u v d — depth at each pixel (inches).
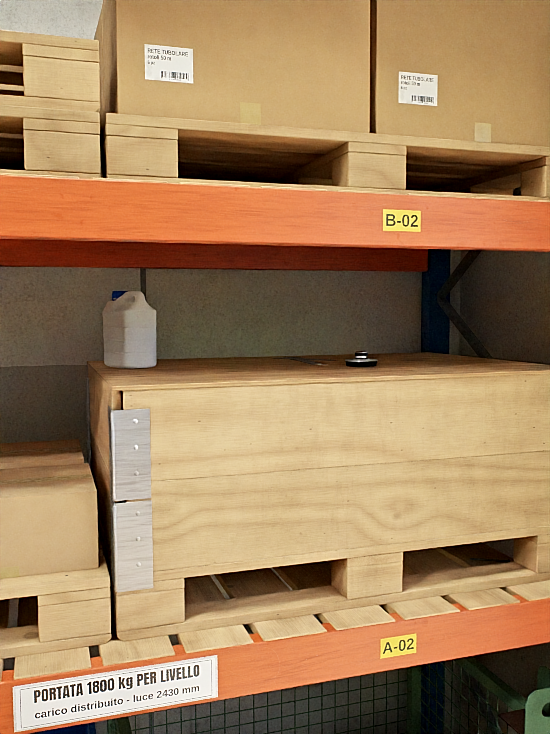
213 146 65.38
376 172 64.67
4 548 59.34
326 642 62.45
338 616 65.33
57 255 87.85
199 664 58.88
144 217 55.16
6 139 62.32
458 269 98.32
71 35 89.55
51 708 55.44
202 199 56.44
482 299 103.65
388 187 65.14
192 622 62.30
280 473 63.91
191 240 56.44
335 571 69.24
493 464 70.76
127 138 57.80
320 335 102.56
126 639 60.61
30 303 90.26
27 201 52.51
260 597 67.54
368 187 64.57
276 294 100.12
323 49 63.05
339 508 65.93
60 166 56.38
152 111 59.16
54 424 92.17
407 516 68.18
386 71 65.31
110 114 57.27
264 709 103.92
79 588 59.11
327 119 63.60
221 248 94.06
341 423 65.41
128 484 59.71
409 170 77.16
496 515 71.28
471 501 70.27
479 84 68.15
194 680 58.84
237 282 98.28
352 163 63.90
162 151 58.72
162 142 58.67
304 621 64.31
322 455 65.05
